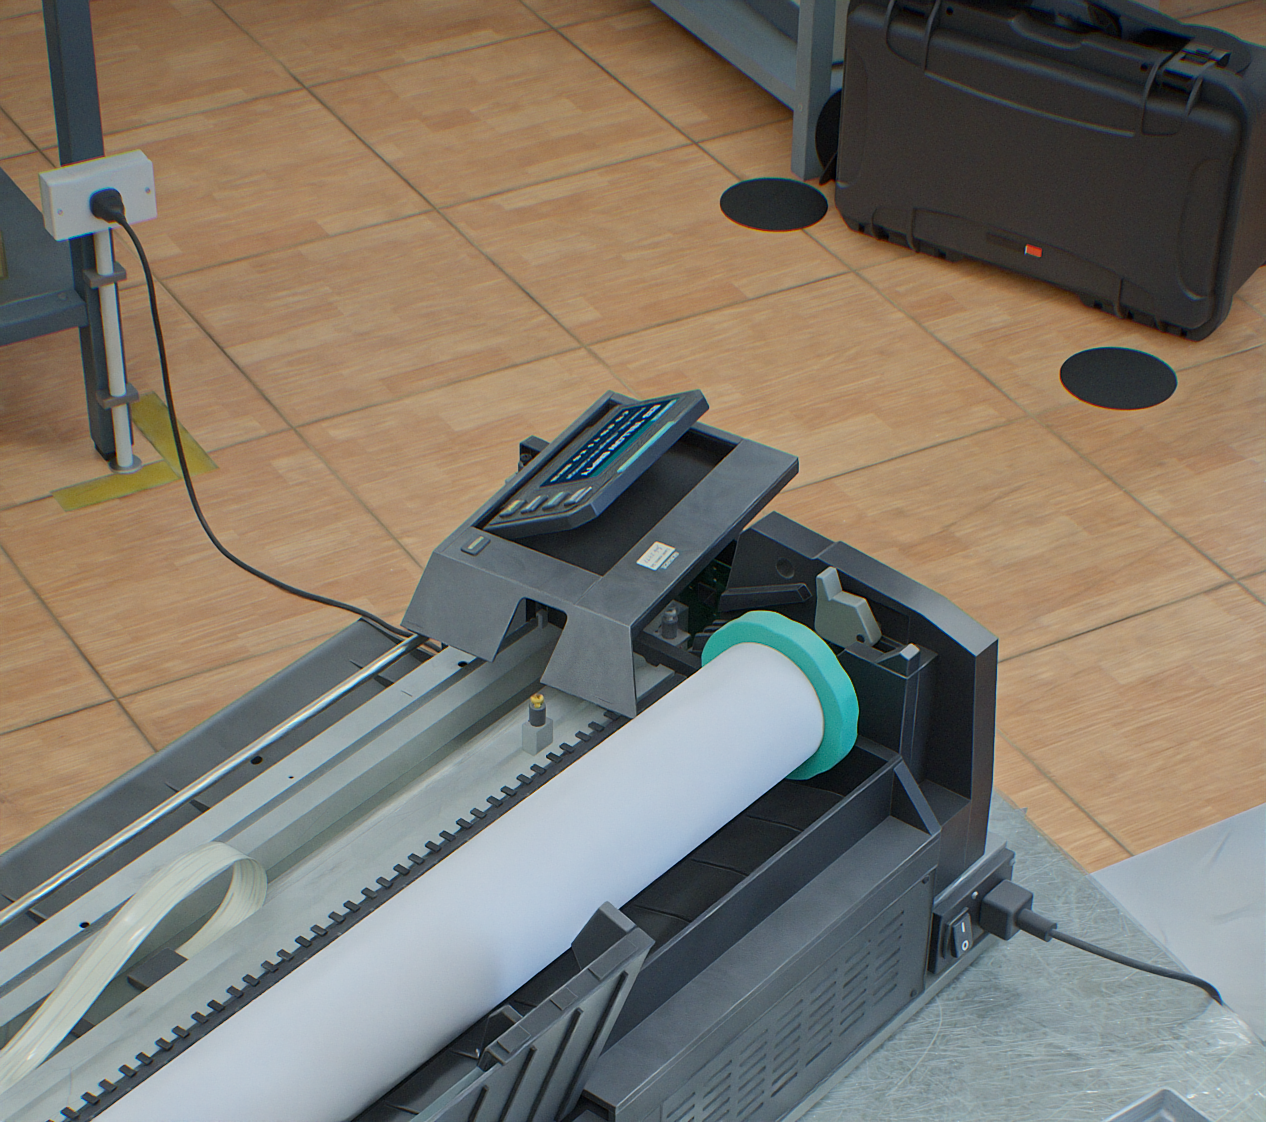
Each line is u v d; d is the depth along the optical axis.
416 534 3.685
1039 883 2.110
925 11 3.972
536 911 1.706
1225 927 3.188
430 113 4.468
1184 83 3.829
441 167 4.350
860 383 3.952
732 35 4.403
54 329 3.636
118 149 4.371
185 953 1.817
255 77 4.540
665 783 1.776
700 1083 1.802
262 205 4.261
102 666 3.482
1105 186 3.946
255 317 4.043
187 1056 1.599
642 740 1.792
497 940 1.687
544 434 3.851
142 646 3.511
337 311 4.058
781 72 4.321
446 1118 1.542
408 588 3.604
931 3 3.967
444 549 1.987
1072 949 2.061
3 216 3.782
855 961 1.898
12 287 3.659
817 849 1.865
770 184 4.328
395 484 3.763
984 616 3.585
